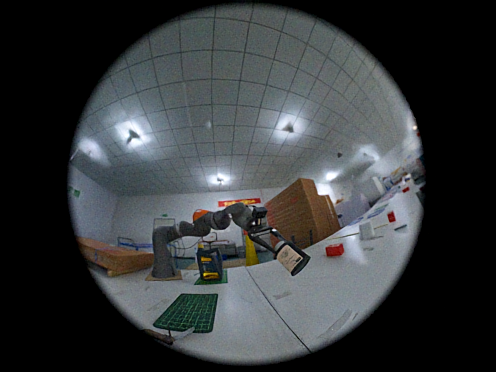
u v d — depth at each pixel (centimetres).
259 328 14.5
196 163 369.4
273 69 140.7
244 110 227.1
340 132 303.2
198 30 57.2
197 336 10.2
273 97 201.1
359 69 89.7
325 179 731.4
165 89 133.5
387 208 72.7
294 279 42.4
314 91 179.1
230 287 45.9
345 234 85.8
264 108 227.4
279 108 228.9
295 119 261.1
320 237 170.9
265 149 366.4
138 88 102.6
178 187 496.6
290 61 122.1
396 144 346.8
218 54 105.1
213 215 66.0
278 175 552.1
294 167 502.7
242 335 12.1
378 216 71.4
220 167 418.5
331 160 485.9
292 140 338.2
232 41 86.8
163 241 62.4
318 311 14.8
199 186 524.7
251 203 613.8
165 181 426.3
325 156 445.9
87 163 151.1
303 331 9.7
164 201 518.4
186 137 261.8
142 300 17.5
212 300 31.2
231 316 21.0
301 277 42.0
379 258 19.5
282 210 291.9
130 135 183.2
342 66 102.5
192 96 168.9
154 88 120.8
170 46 65.6
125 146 202.1
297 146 368.2
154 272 47.1
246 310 24.3
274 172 518.4
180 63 100.6
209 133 270.2
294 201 249.4
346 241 64.7
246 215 54.3
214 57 108.8
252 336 11.6
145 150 249.0
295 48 95.6
